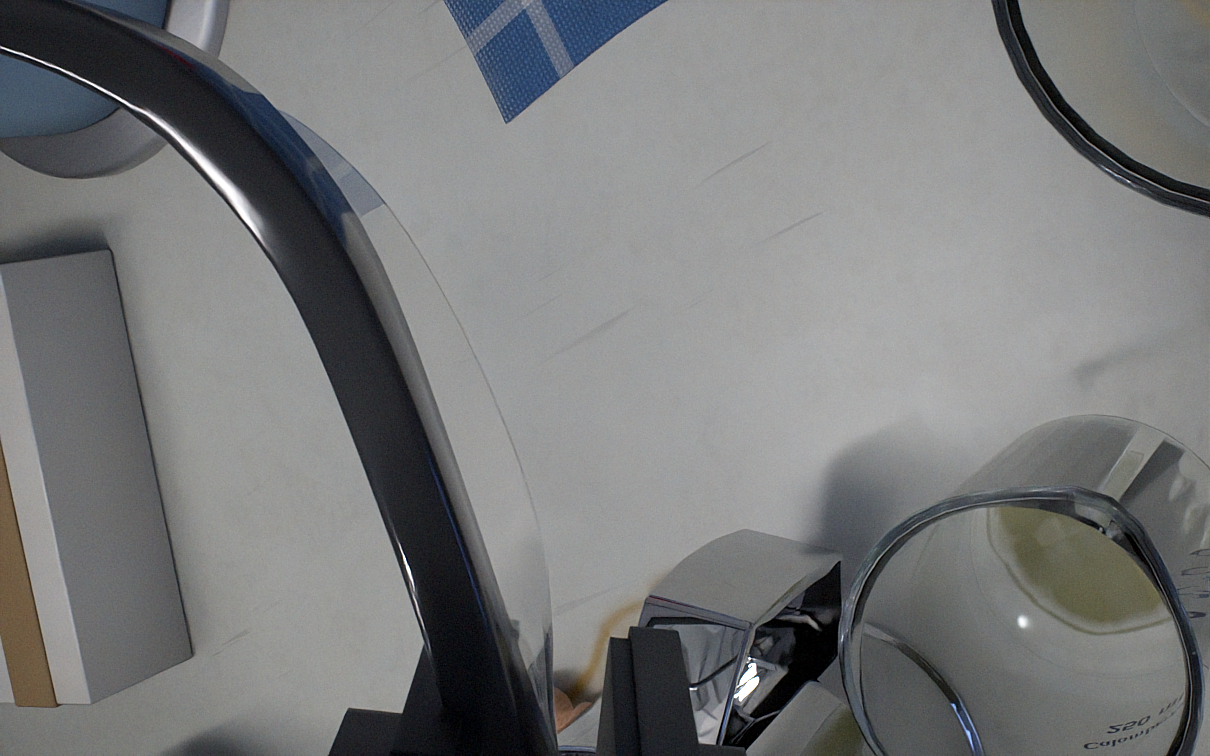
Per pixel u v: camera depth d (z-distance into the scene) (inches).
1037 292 15.12
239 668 21.45
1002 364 15.42
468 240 18.31
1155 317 14.62
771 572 14.23
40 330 20.03
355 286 5.03
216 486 21.06
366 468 5.06
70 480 20.22
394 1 18.24
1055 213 14.91
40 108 18.91
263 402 20.36
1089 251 14.81
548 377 18.10
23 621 20.46
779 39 15.97
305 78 19.09
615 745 5.07
